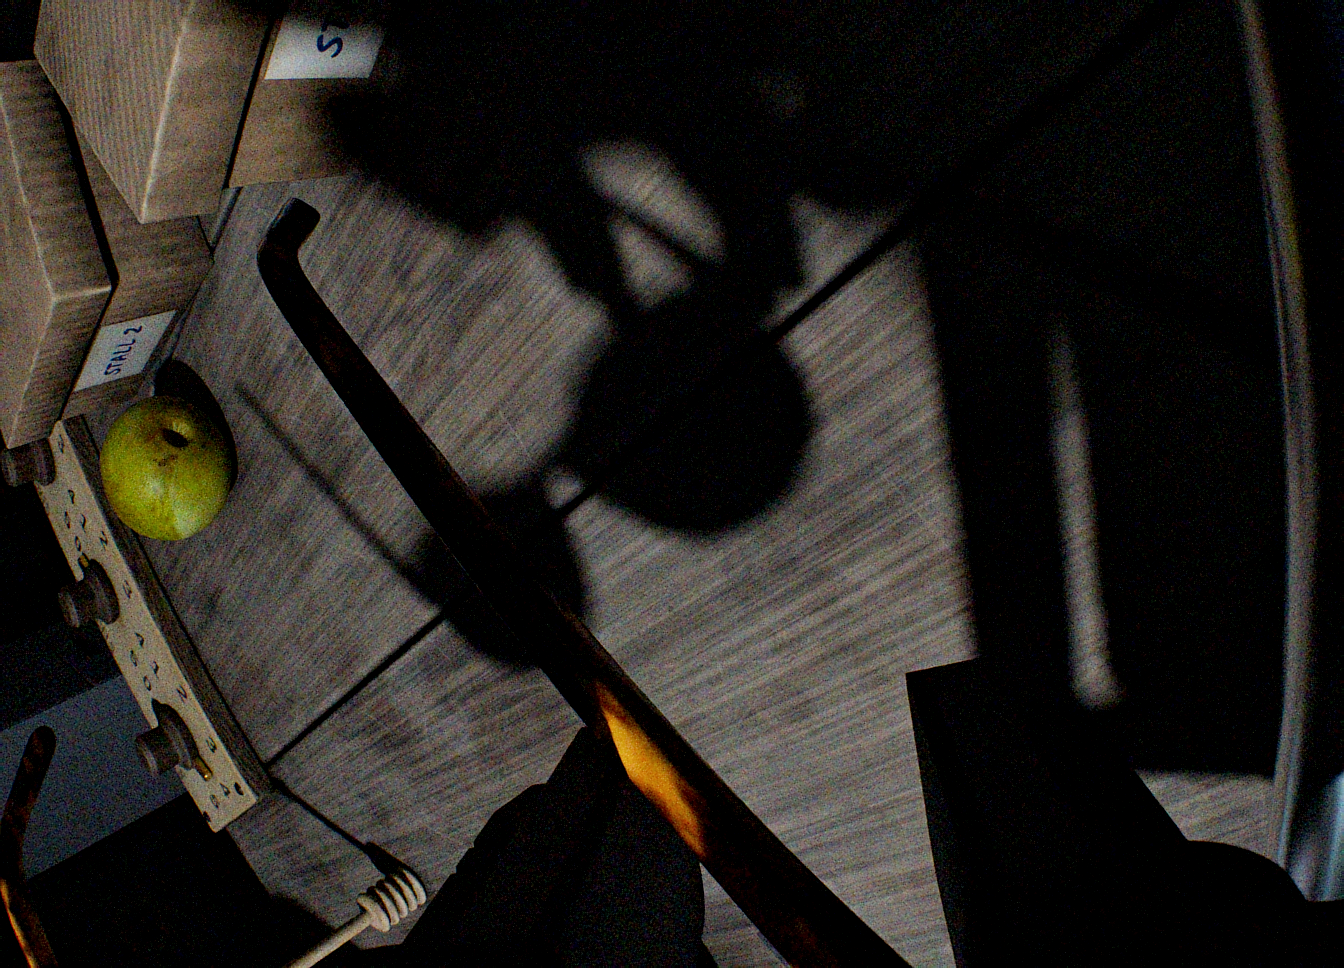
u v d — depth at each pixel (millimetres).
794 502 202
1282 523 144
